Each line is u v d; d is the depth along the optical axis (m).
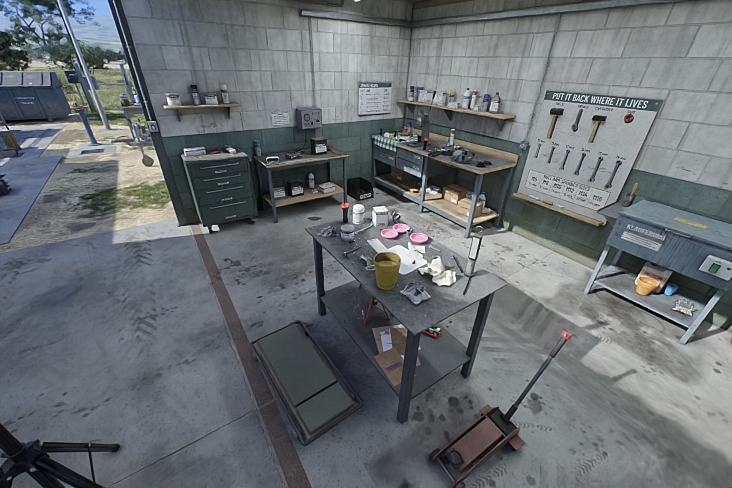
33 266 3.202
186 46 3.304
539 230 3.836
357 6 4.098
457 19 3.947
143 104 3.308
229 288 2.981
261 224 4.150
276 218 4.183
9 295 2.812
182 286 2.988
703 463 1.758
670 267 2.440
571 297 2.998
